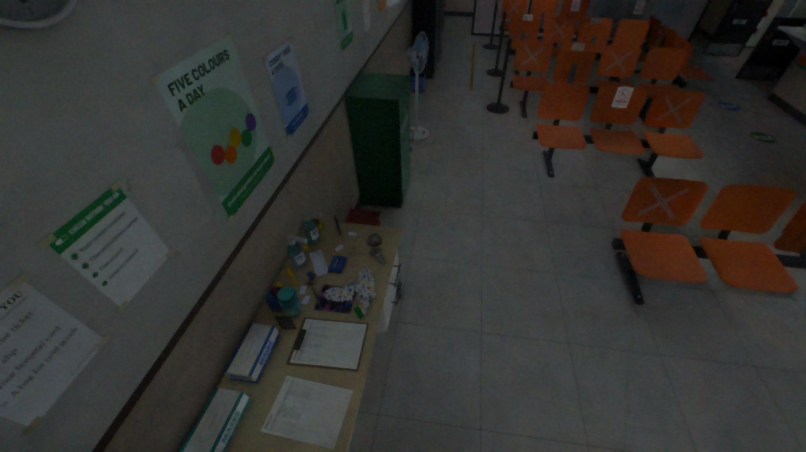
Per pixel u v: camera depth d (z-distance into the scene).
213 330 1.365
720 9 7.161
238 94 1.373
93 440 0.923
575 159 3.972
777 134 4.469
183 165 1.134
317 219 2.090
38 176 0.743
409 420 1.986
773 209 2.336
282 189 1.800
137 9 0.926
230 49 1.301
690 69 4.911
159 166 1.043
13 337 0.727
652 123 3.560
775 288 2.184
